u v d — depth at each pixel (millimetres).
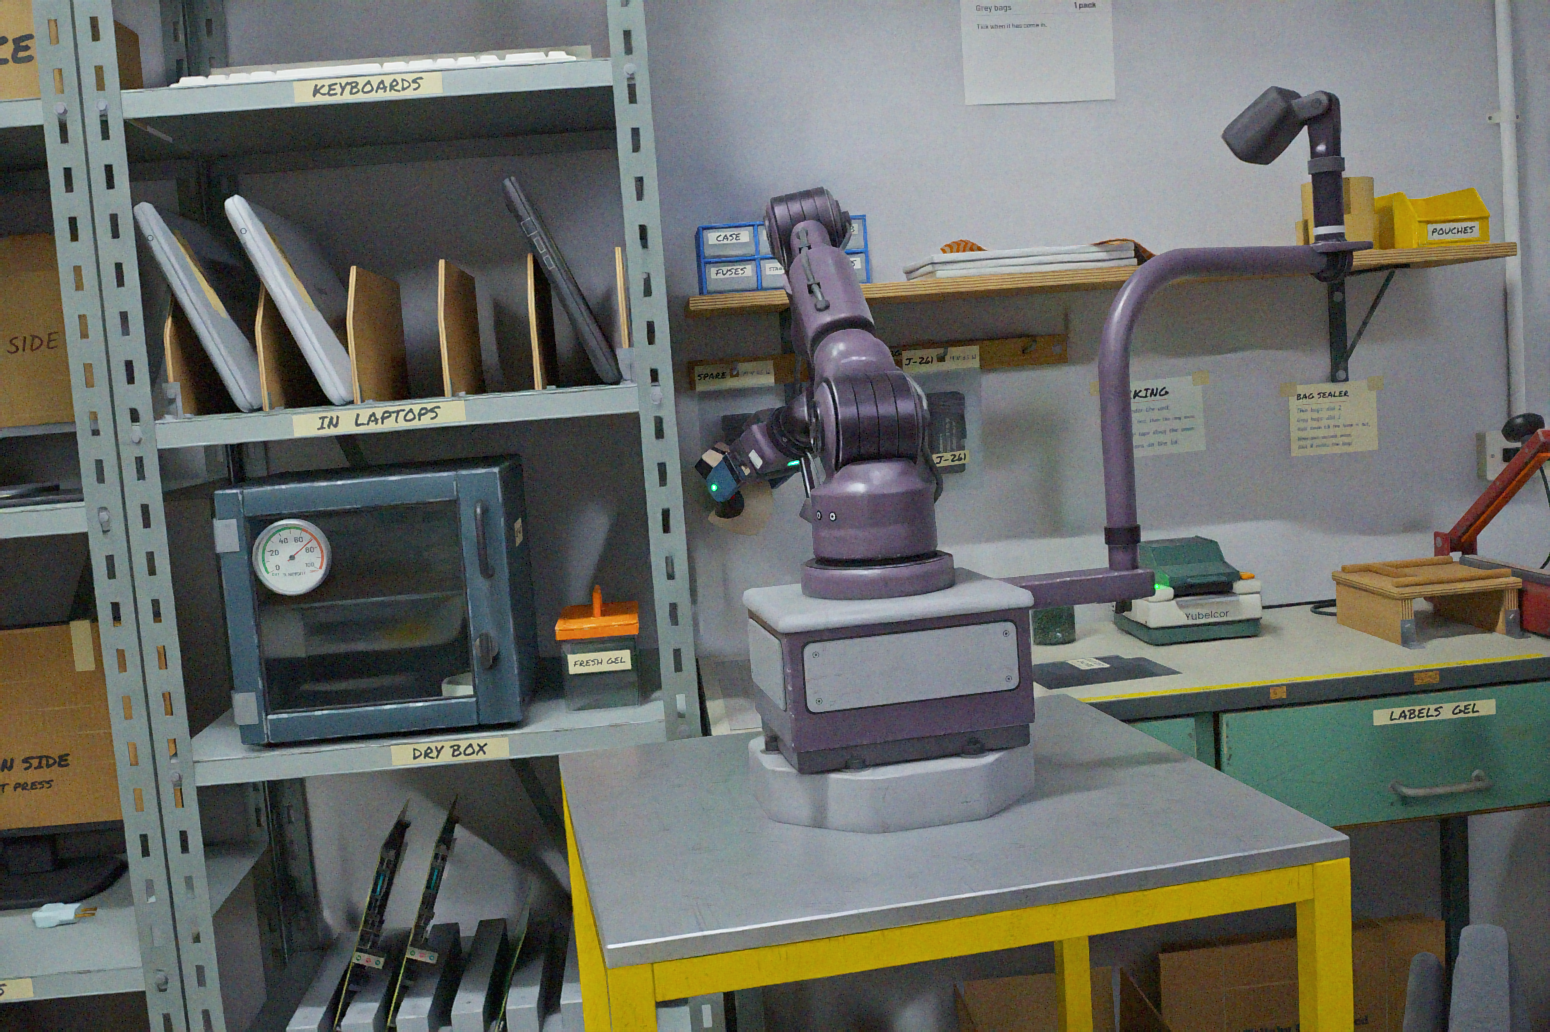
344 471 1745
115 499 1554
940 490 1277
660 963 991
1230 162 2082
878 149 2040
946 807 1183
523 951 1869
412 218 1997
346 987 1738
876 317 2060
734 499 1837
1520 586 1805
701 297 1811
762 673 1266
